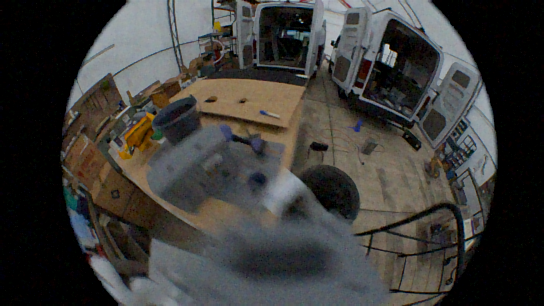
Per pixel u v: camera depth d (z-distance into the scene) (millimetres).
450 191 1317
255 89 1063
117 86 1052
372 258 921
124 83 1220
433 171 1386
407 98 2037
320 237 84
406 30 883
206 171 395
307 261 56
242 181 550
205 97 976
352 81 2018
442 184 1484
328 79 4546
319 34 2039
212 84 1200
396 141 2280
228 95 982
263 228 98
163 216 1092
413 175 1666
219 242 79
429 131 1416
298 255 59
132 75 1351
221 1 2064
